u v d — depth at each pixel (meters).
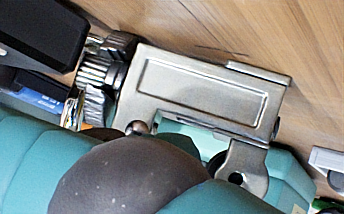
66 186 0.059
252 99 0.153
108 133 0.120
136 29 0.159
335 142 0.226
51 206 0.060
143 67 0.157
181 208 0.053
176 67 0.156
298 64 0.140
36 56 0.146
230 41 0.140
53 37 0.147
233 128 0.151
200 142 0.285
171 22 0.141
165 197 0.056
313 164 0.247
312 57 0.131
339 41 0.115
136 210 0.055
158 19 0.142
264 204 0.057
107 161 0.059
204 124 0.153
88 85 0.149
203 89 0.154
